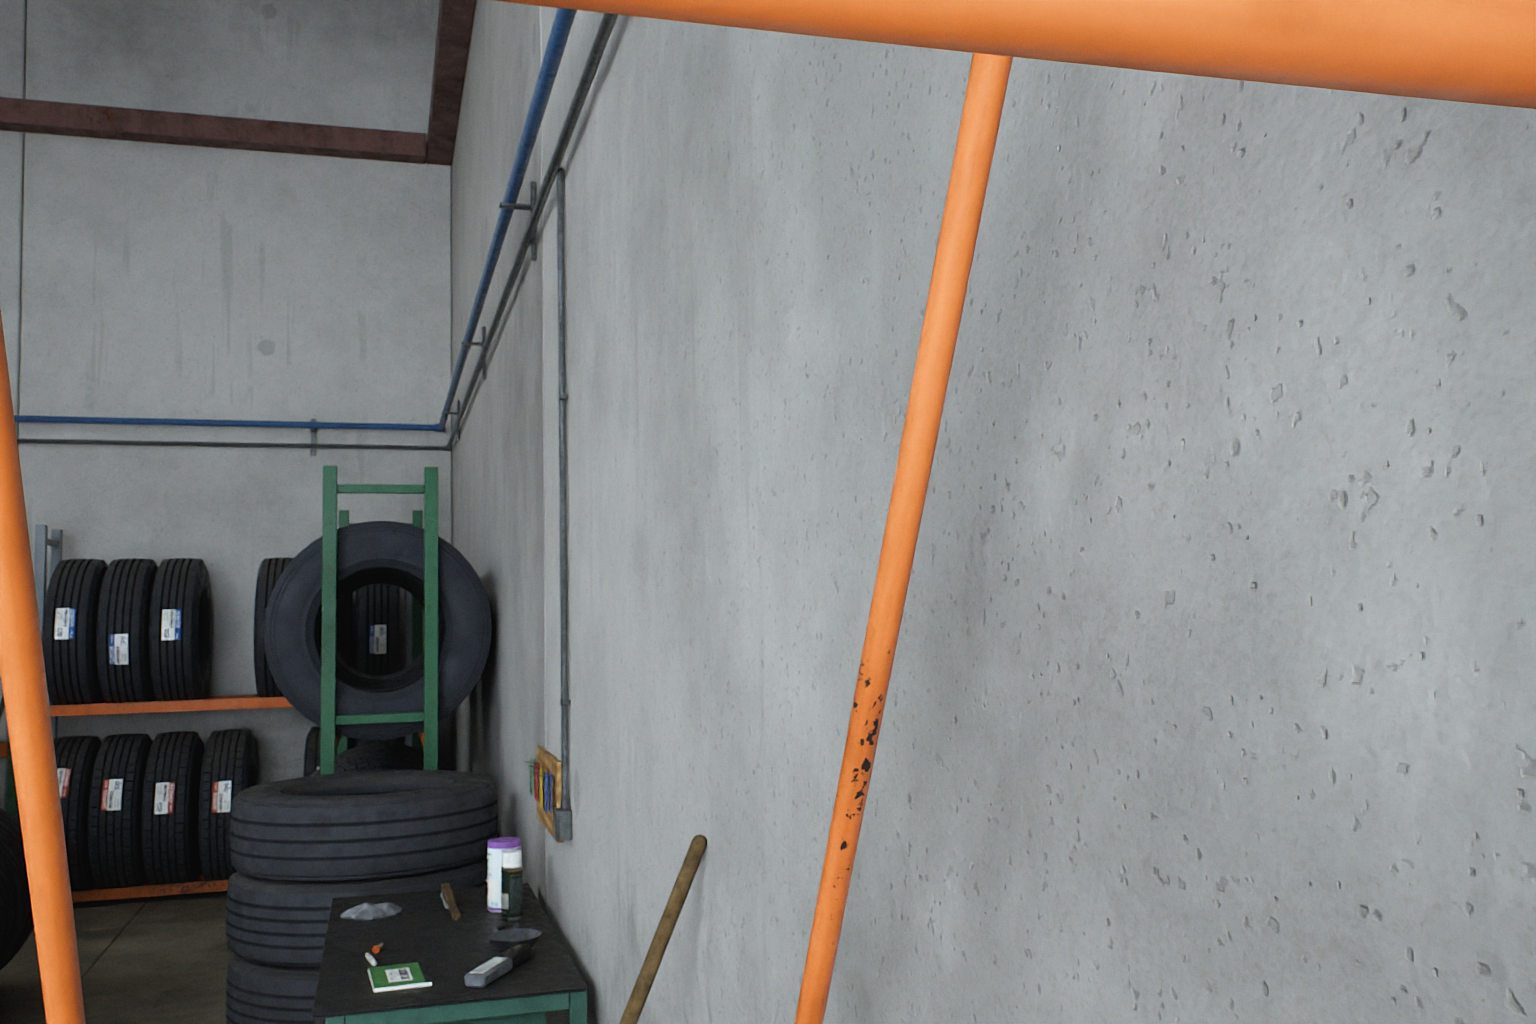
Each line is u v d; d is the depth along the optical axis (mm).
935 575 1327
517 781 5361
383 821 4727
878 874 1477
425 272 10396
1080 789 1052
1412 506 716
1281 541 819
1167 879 937
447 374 10377
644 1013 2775
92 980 6903
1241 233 858
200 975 6939
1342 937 768
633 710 2912
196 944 7624
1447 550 693
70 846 8475
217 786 8745
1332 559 776
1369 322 748
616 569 3129
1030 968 1133
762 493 1931
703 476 2286
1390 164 733
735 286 2083
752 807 1978
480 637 6138
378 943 3806
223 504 9848
